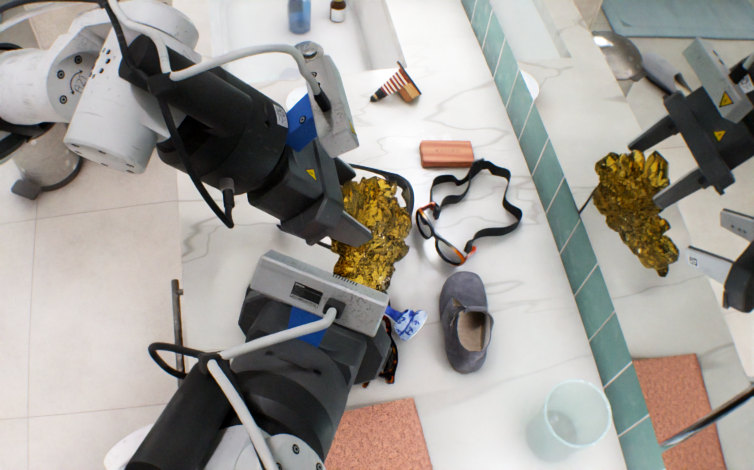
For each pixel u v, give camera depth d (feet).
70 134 1.545
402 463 2.516
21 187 6.382
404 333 2.705
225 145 1.709
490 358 2.764
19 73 1.832
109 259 6.168
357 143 1.756
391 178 3.067
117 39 1.500
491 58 3.527
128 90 1.543
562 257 2.993
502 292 2.916
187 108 1.548
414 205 3.129
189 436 1.242
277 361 1.503
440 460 2.552
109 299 5.968
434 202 3.029
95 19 1.666
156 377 5.620
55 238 6.268
